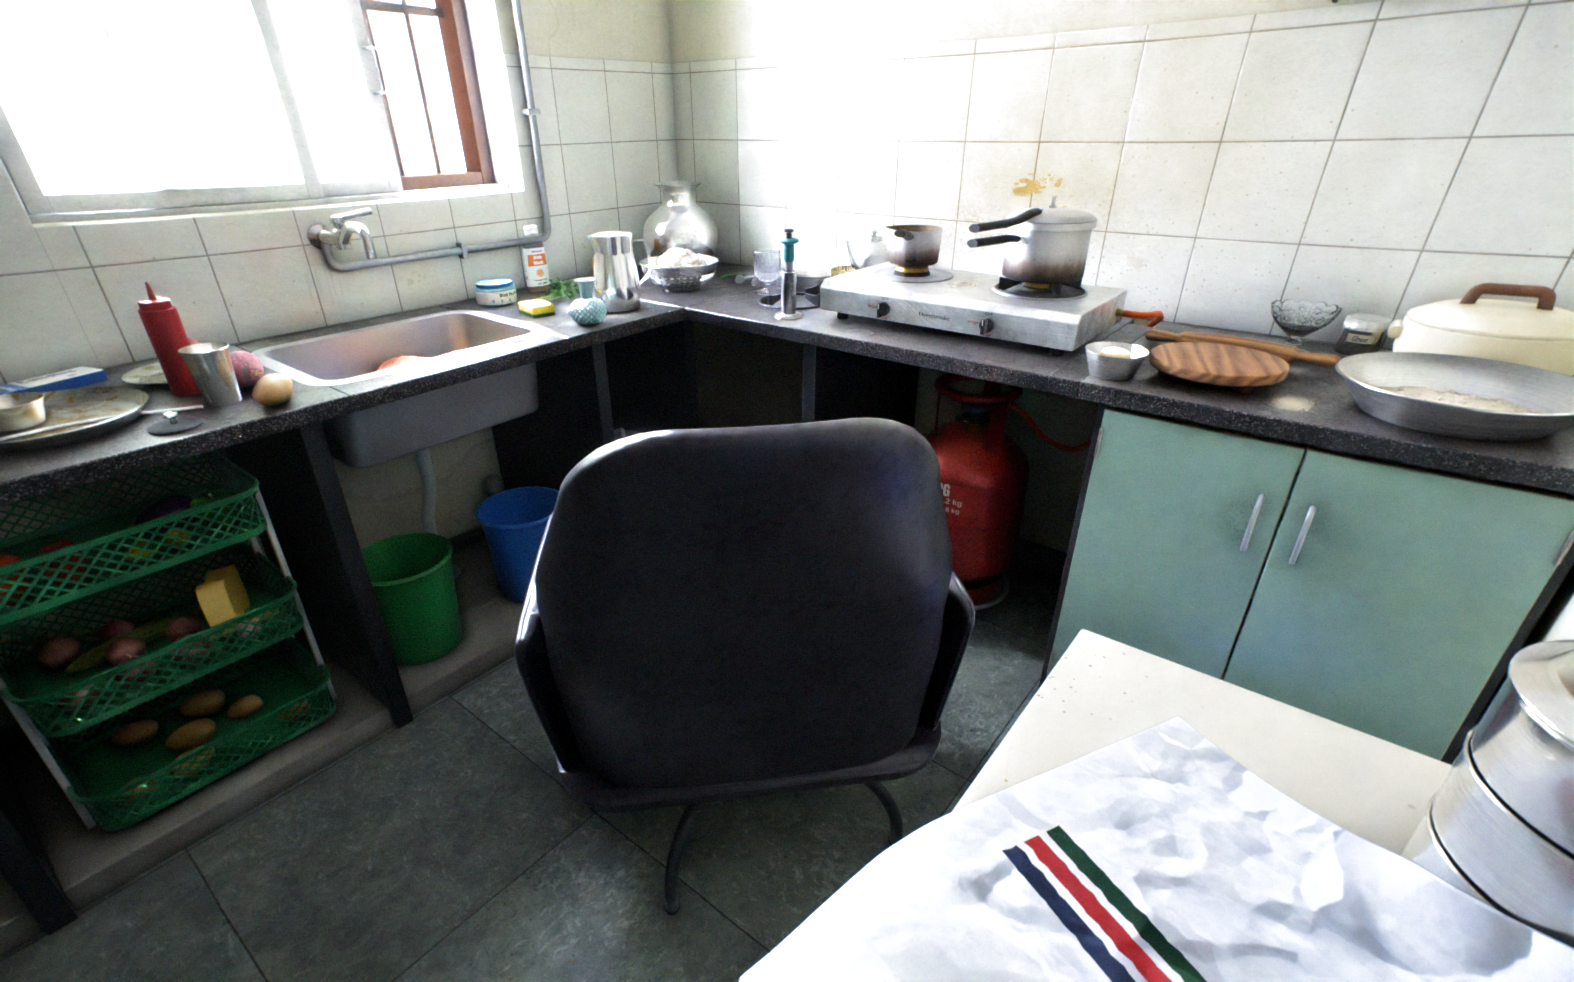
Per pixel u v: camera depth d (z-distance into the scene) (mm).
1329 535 1274
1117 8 1666
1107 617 1591
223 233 1677
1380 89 1455
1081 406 2044
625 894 1373
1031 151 1878
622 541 923
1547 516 1098
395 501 2181
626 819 1521
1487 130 1391
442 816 1532
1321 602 1320
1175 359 1411
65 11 1468
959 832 440
